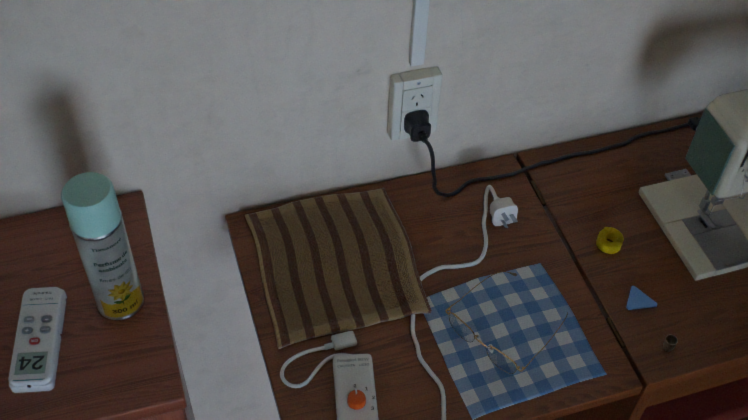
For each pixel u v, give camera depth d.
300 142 1.356
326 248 1.374
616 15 1.360
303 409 1.208
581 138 1.552
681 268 1.378
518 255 1.384
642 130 1.566
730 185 1.282
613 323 1.310
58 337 1.147
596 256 1.387
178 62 1.181
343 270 1.350
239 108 1.271
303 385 1.227
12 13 1.056
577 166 1.506
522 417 1.210
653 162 1.518
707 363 1.272
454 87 1.369
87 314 1.185
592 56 1.411
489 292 1.337
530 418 1.210
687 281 1.362
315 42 1.226
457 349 1.273
